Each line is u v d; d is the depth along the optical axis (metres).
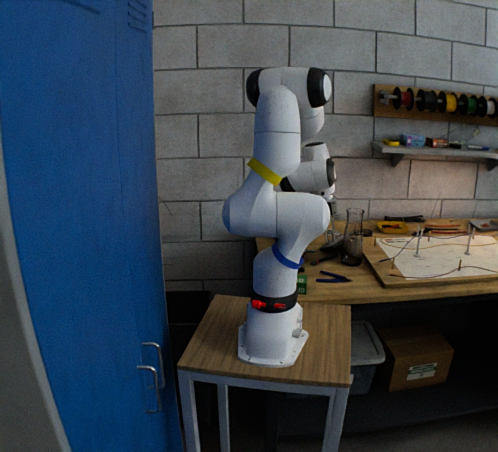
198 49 1.880
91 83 0.571
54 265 0.444
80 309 0.526
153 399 1.019
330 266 1.689
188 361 1.104
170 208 2.125
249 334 1.111
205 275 2.255
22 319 0.356
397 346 2.033
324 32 1.881
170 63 1.894
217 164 2.067
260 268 1.116
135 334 0.863
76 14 0.479
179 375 1.101
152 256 1.121
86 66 0.541
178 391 1.982
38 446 0.410
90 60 0.557
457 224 2.130
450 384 2.022
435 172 2.137
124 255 0.796
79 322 0.519
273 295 1.125
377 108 1.989
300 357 1.121
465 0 1.834
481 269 1.594
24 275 0.366
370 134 2.056
